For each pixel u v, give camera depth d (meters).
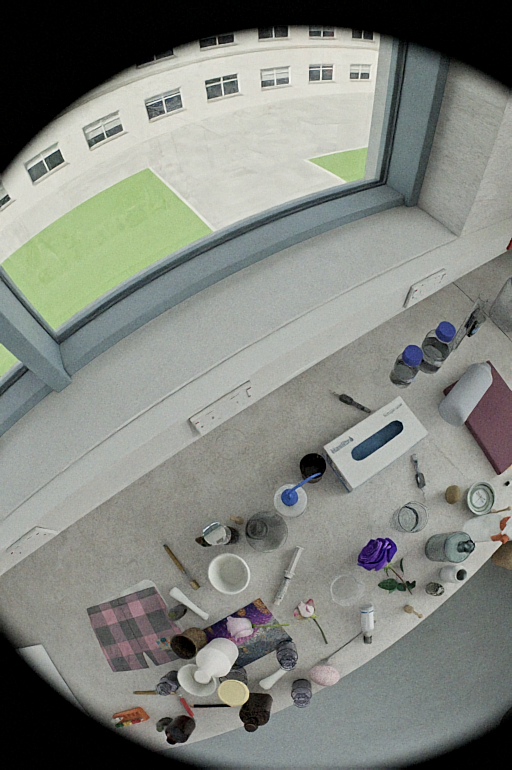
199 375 0.674
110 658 0.621
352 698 1.244
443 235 0.863
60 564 0.727
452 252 0.839
